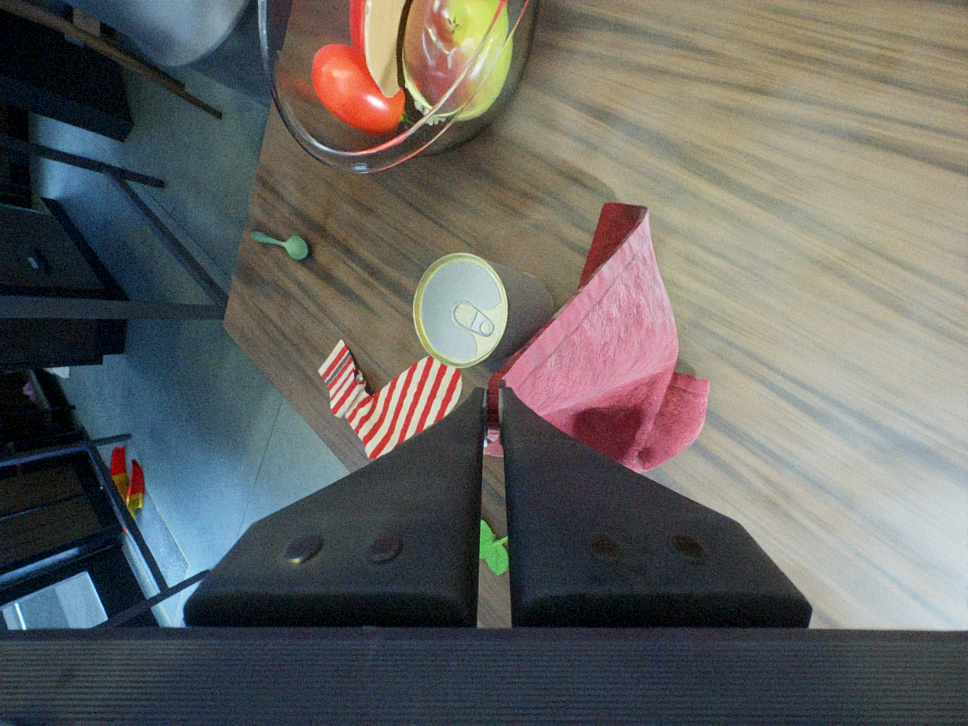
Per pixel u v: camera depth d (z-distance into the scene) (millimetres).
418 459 69
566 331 144
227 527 1876
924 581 198
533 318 246
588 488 58
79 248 2355
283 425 1492
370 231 376
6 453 2662
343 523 50
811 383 212
